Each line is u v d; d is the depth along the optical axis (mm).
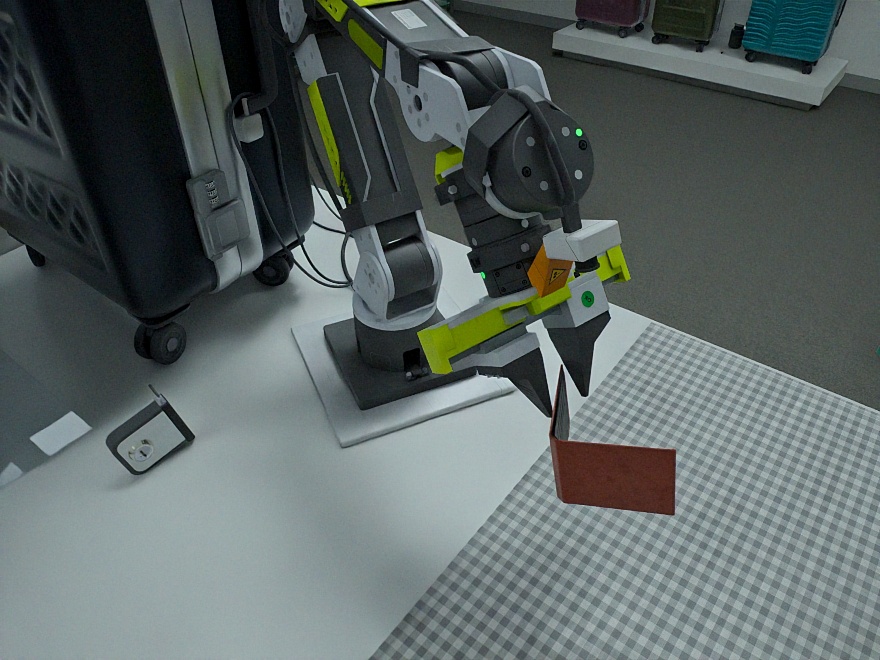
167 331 776
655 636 537
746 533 610
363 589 575
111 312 883
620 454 461
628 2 4091
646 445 693
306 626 550
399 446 698
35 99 602
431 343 467
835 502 633
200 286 748
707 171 3141
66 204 688
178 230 694
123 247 664
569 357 529
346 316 853
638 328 841
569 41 4326
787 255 2583
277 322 861
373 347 735
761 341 2191
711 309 2326
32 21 527
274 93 704
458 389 749
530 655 528
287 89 738
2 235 994
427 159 3272
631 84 4049
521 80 469
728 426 711
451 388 750
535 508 636
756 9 3682
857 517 620
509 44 4692
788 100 3749
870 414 721
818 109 3732
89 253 722
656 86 4021
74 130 585
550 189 417
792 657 521
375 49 500
